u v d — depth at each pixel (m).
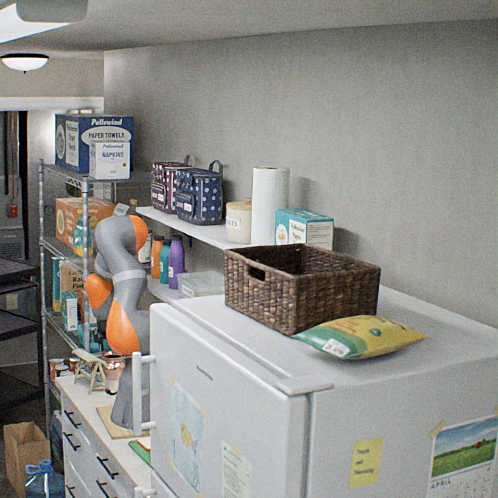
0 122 7.220
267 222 2.659
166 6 1.959
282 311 1.824
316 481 1.532
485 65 1.938
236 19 2.305
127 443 2.959
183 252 3.413
